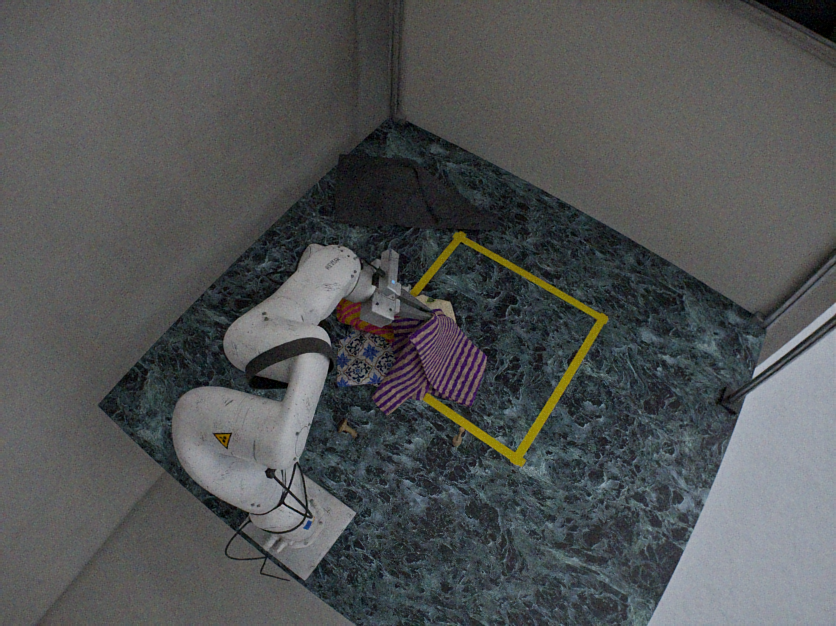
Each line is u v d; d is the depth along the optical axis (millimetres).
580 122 1401
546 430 1303
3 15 719
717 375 1383
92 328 1343
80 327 1301
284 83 1482
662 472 1253
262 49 1327
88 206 1130
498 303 1472
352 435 1271
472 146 1719
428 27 1456
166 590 1859
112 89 1014
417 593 1115
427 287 1489
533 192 1670
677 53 1085
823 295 1468
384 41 1778
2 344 1089
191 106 1238
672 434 1301
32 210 998
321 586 1115
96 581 1849
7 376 1145
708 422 1317
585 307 1474
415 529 1183
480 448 1278
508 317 1452
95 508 1764
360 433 1288
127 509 1971
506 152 1650
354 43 1645
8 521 1362
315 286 848
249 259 1518
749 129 1102
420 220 1586
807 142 1023
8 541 1396
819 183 1069
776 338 1720
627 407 1335
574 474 1251
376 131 1779
